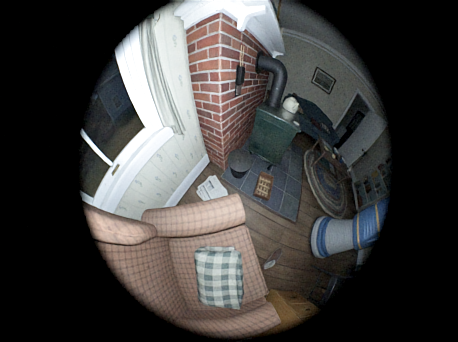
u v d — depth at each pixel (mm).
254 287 218
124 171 221
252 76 604
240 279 210
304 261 500
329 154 931
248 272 280
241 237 401
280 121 645
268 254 628
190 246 337
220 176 1113
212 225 315
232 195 414
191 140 756
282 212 889
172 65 254
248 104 867
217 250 322
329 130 1493
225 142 793
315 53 621
